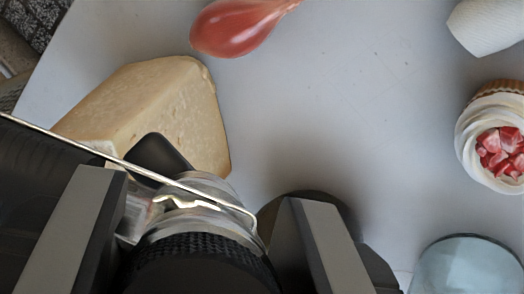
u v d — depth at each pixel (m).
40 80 0.512
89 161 0.093
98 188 0.067
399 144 0.391
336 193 0.445
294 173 0.451
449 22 0.296
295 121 0.418
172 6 0.396
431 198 0.407
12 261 0.056
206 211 0.076
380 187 0.422
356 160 0.416
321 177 0.442
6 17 1.482
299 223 0.070
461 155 0.327
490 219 0.394
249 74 0.408
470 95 0.341
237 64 0.407
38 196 0.070
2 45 1.458
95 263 0.052
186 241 0.059
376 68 0.361
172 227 0.066
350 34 0.353
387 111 0.378
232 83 0.420
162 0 0.396
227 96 0.430
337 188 0.442
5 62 1.451
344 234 0.070
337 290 0.057
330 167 0.431
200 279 0.054
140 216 0.082
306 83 0.392
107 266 0.064
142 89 0.389
